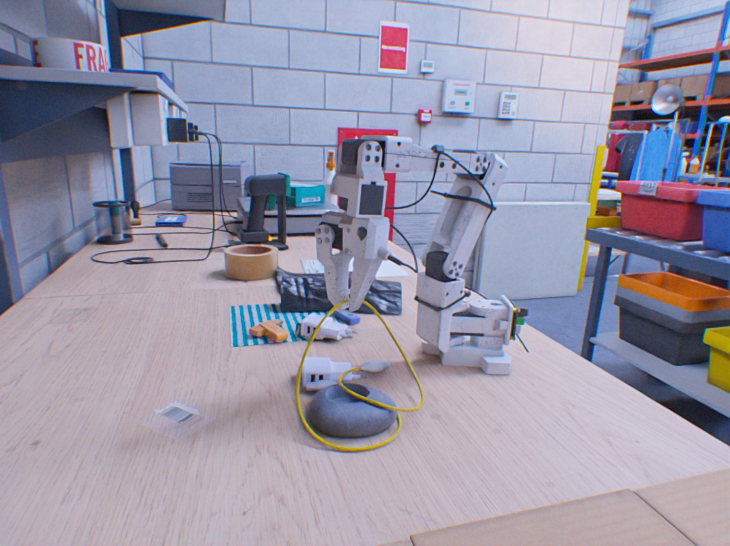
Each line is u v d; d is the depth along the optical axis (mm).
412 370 512
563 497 365
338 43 2937
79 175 1354
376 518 338
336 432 423
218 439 420
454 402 494
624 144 5550
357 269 469
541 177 3609
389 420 437
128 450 401
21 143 789
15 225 922
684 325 1949
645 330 2162
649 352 2159
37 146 858
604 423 465
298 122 2999
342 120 3071
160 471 378
